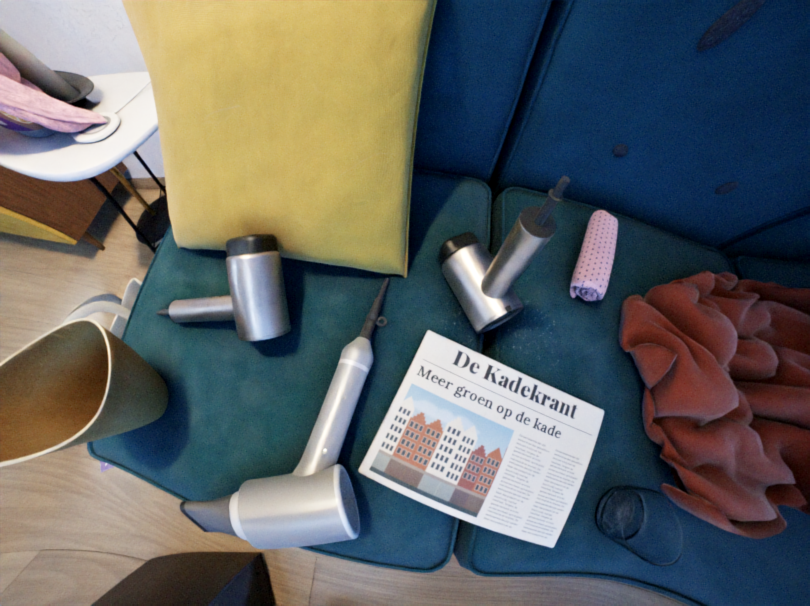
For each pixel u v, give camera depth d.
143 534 0.614
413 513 0.335
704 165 0.373
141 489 0.658
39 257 0.964
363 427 0.376
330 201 0.345
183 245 0.448
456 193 0.520
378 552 0.316
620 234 0.500
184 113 0.294
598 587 0.588
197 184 0.349
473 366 0.399
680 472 0.290
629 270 0.471
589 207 0.533
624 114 0.350
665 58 0.274
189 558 0.556
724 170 0.372
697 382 0.292
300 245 0.391
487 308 0.369
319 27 0.243
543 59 0.331
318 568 0.620
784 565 0.305
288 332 0.421
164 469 0.336
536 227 0.247
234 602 0.445
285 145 0.316
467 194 0.520
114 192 1.108
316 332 0.422
